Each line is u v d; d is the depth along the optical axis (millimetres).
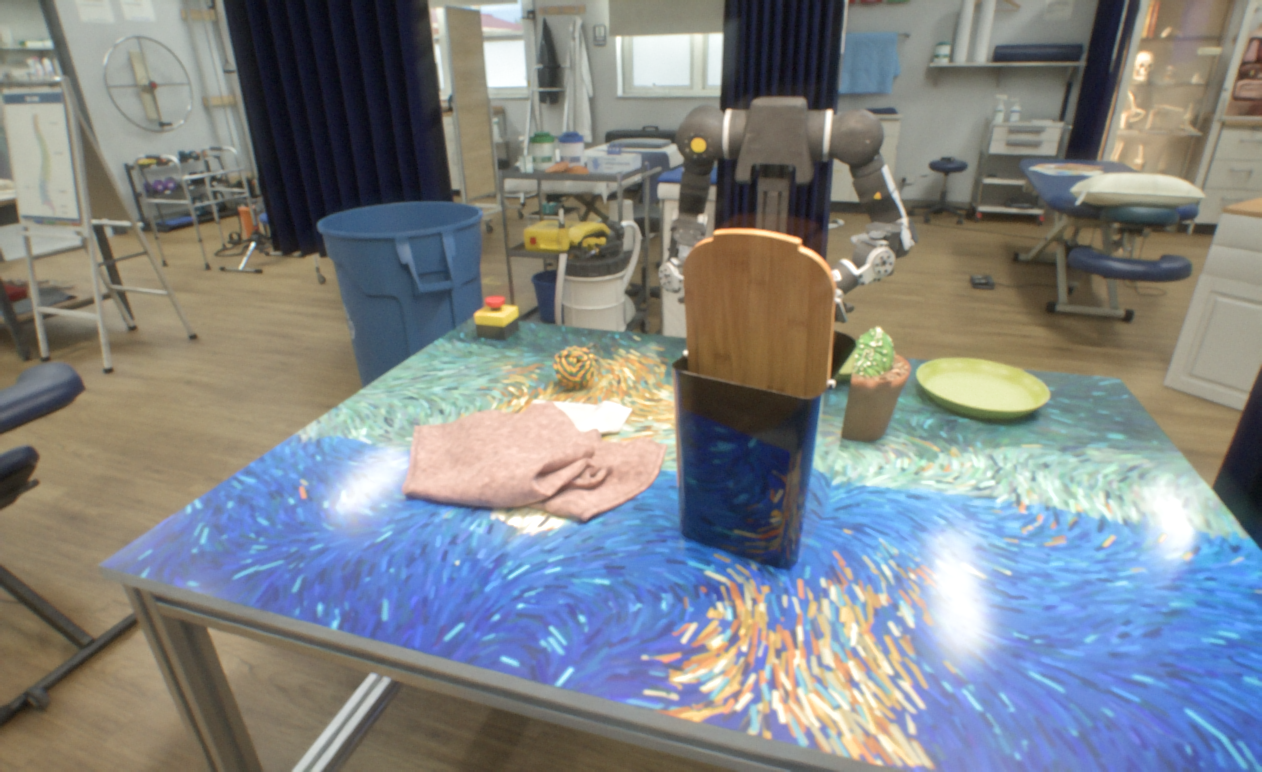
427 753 1382
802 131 1302
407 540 819
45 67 8477
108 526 2099
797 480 704
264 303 4160
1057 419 1068
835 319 1151
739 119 1346
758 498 735
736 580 747
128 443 2582
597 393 1184
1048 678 615
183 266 5020
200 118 6694
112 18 5793
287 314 3960
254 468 973
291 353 3403
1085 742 555
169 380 3120
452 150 7359
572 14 6811
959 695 601
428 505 885
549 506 858
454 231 2493
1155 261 2979
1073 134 5649
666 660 646
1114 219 3036
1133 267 2954
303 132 3191
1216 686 600
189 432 2657
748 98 2455
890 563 767
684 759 1363
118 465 2434
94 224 3366
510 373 1268
